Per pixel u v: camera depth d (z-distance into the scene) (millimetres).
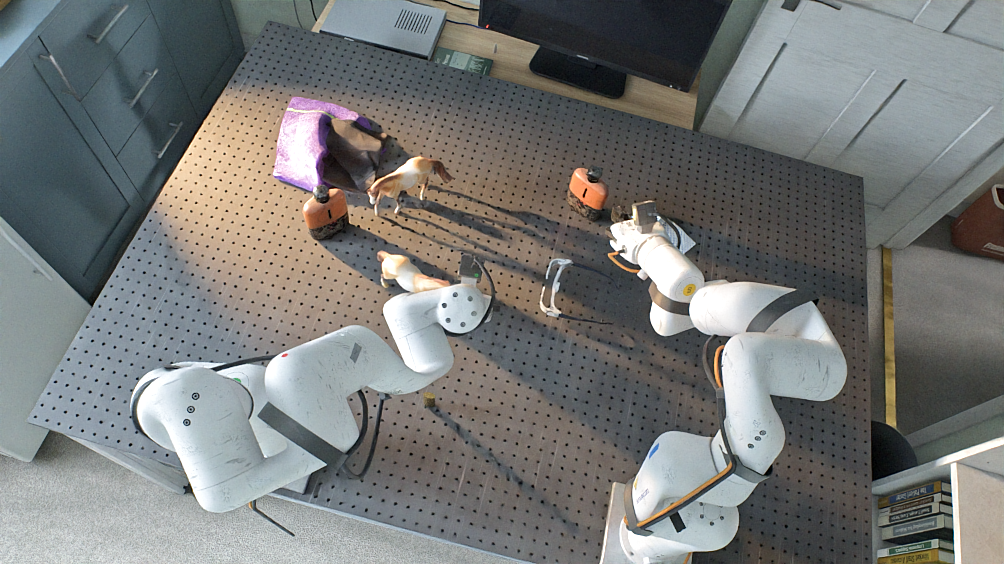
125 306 1383
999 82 1896
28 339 1759
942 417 2380
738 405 864
